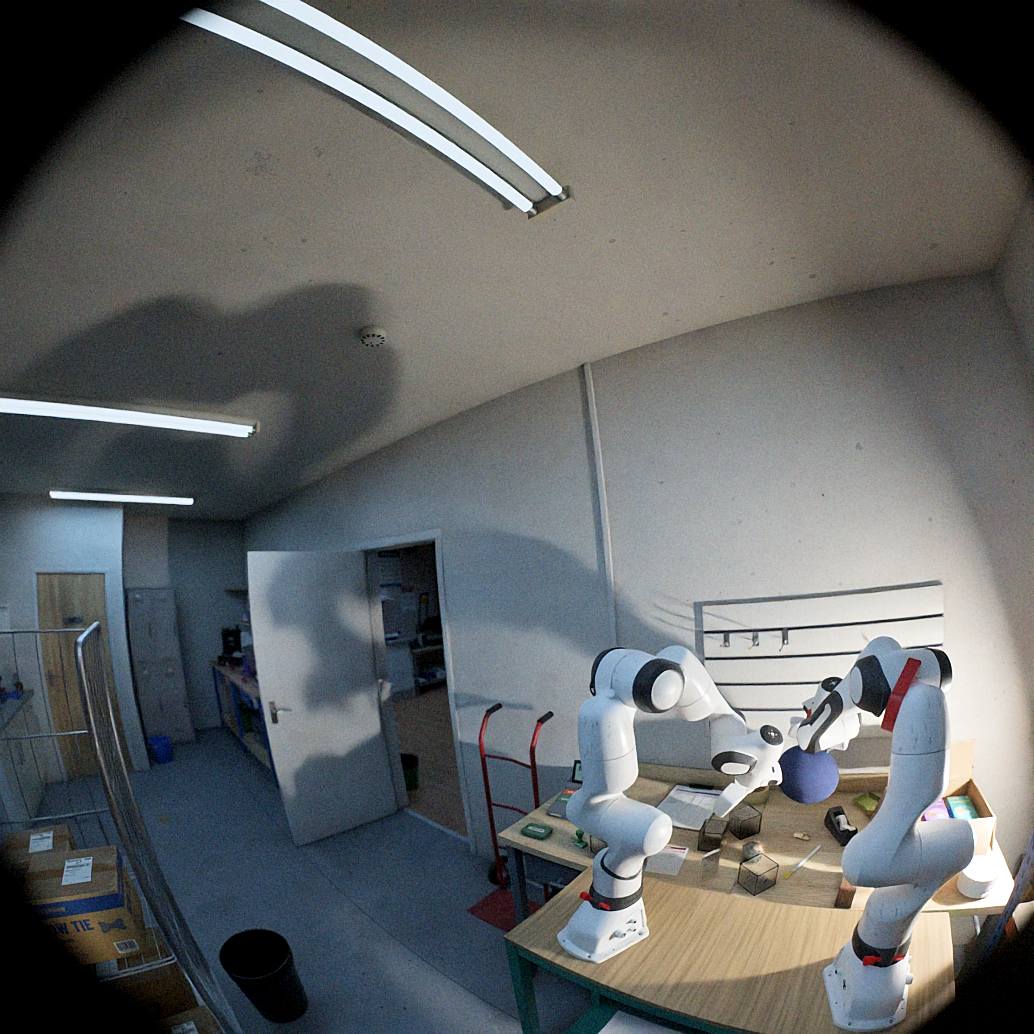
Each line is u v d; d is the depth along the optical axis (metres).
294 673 2.403
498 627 2.138
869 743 1.096
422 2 0.309
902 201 0.649
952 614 0.957
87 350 0.936
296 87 0.420
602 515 1.784
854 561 1.193
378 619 2.997
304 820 2.207
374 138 0.600
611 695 0.775
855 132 0.495
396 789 2.830
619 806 0.757
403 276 1.120
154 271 0.758
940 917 0.400
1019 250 0.555
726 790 0.926
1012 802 0.681
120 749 0.908
